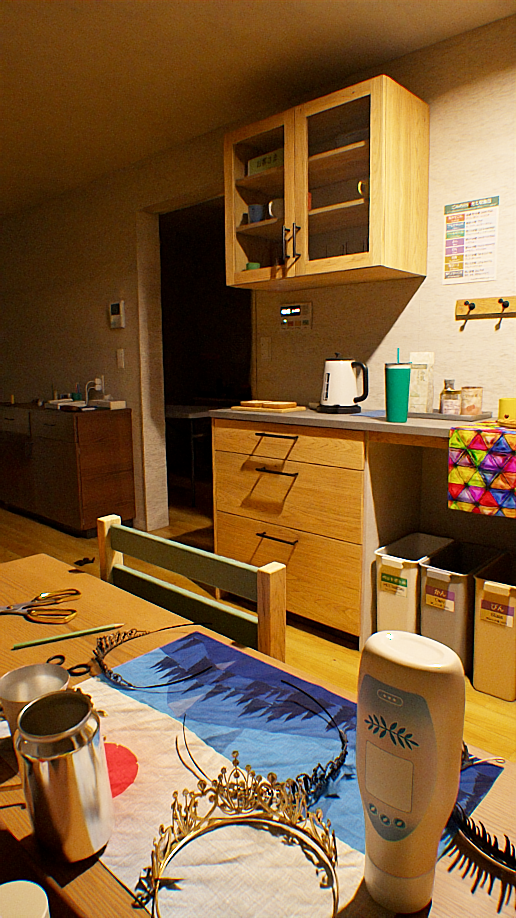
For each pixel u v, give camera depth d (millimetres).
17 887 298
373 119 1927
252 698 662
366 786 391
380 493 2113
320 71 2309
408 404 2115
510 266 2014
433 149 2147
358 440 2018
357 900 402
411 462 2268
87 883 418
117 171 3505
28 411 3788
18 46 2067
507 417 1923
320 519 2178
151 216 3502
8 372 4887
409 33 2021
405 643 390
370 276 2240
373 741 381
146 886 411
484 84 1987
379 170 1938
